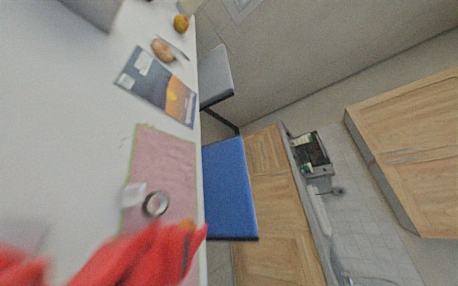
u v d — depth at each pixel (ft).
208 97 2.841
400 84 4.481
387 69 4.769
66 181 0.773
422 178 3.166
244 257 4.376
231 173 2.011
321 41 4.052
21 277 0.347
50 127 0.792
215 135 6.574
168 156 1.348
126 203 0.891
